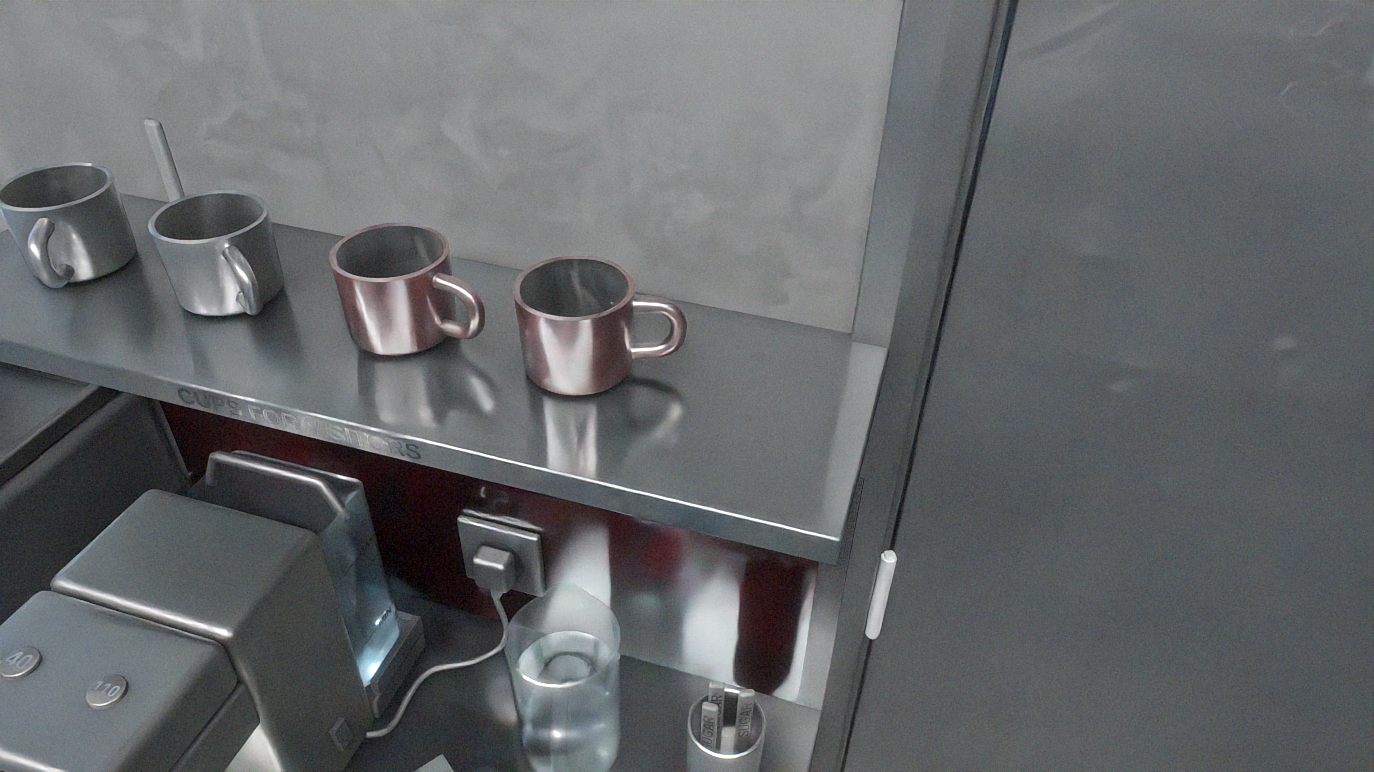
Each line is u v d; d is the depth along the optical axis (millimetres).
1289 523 677
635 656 975
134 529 743
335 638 804
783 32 576
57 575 707
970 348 670
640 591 911
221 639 673
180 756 651
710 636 920
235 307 673
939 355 680
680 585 888
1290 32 502
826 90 589
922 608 835
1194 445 662
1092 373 653
